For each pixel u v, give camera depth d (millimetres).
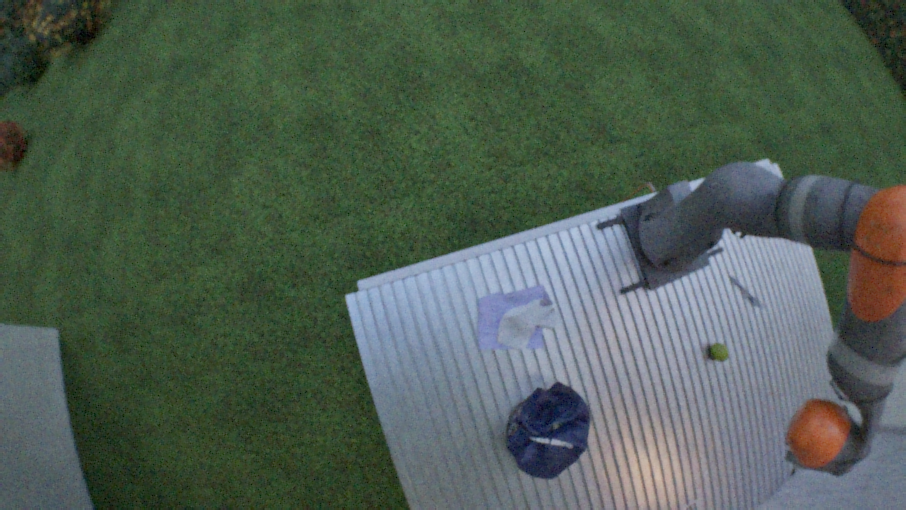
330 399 1557
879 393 231
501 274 964
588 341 919
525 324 905
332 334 1634
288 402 1547
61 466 1152
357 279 1700
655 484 809
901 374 750
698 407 865
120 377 1528
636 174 1846
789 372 873
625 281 959
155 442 1444
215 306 1657
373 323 931
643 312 938
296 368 1590
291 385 1569
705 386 878
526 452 785
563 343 919
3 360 980
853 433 277
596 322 931
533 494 815
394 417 870
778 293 944
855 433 275
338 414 1540
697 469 812
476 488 822
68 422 1383
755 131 1962
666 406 868
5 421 840
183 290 1674
